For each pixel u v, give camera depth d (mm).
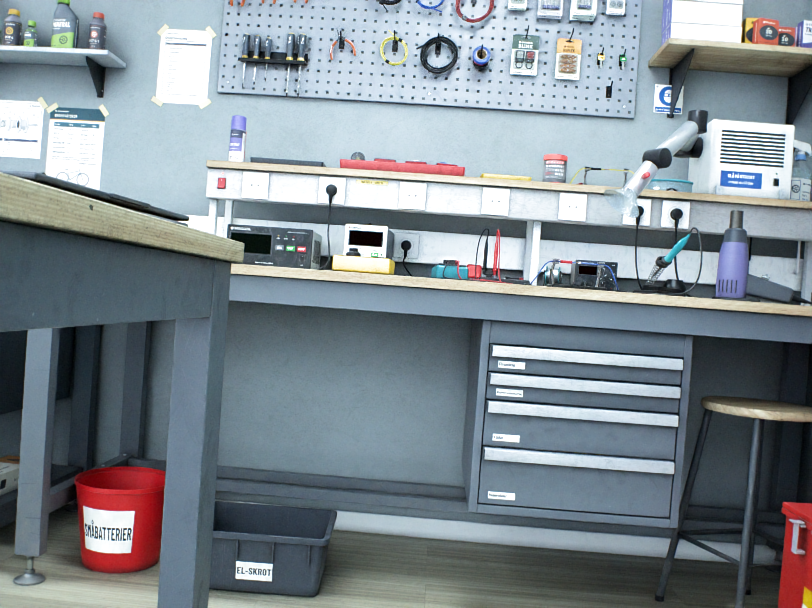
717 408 2082
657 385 1978
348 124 2714
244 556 2078
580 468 1988
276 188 2418
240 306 2734
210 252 849
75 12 2760
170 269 766
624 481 1982
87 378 2683
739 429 2653
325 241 2664
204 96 2737
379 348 2711
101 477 2330
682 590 2342
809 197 2473
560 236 2680
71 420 2686
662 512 1978
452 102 2679
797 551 1714
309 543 2068
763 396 2649
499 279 2184
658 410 1978
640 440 1980
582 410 1963
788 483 2576
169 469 917
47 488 2043
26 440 2017
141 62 2749
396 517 2698
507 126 2688
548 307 1954
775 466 2605
